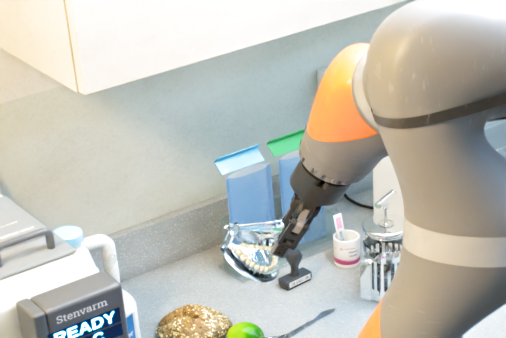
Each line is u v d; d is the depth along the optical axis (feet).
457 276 4.141
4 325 4.927
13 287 4.992
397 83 3.979
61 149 6.901
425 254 4.191
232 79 7.364
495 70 3.937
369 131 5.251
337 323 6.924
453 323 4.211
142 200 7.352
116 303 5.000
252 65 7.405
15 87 6.589
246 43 5.886
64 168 6.961
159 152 7.281
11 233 5.313
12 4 5.775
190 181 7.495
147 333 6.940
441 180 4.060
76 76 5.509
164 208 7.467
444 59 3.929
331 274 7.370
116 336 5.065
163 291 7.308
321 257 7.543
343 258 7.383
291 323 6.949
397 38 3.974
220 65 7.274
